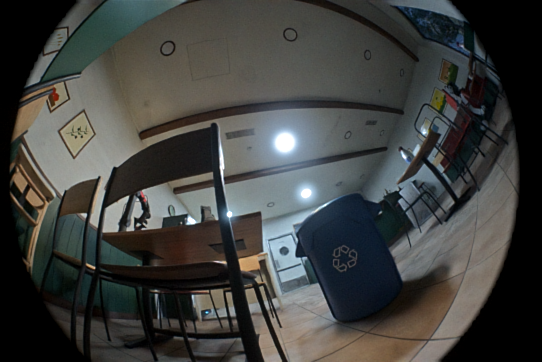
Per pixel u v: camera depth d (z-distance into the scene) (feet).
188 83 5.828
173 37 3.808
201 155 1.072
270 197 14.838
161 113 6.375
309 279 12.753
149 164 1.030
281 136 9.874
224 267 0.665
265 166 11.537
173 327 2.518
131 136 5.720
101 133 3.360
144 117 6.081
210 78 6.027
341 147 12.283
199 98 6.605
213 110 7.261
